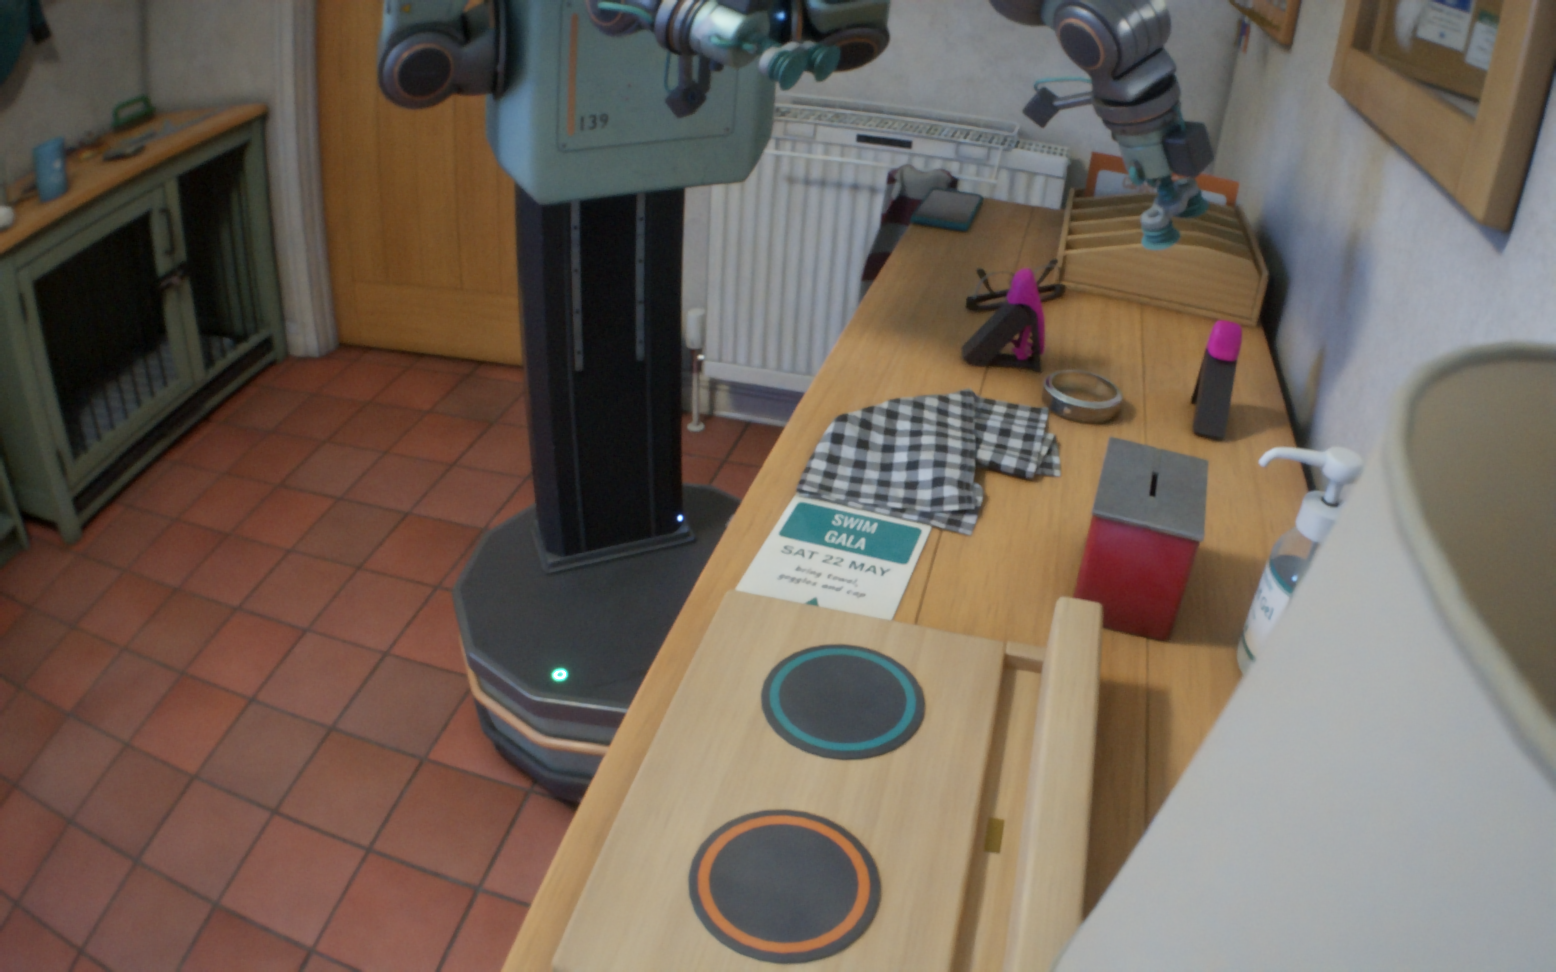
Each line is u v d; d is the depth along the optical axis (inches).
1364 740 4.74
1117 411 37.18
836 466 32.09
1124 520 25.73
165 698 57.17
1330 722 5.13
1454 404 7.31
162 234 71.28
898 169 72.85
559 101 37.63
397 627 67.62
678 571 61.35
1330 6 42.96
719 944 17.70
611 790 21.10
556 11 35.21
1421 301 28.39
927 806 21.10
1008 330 38.46
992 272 47.69
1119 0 26.36
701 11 28.13
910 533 29.96
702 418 95.73
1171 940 6.35
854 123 75.77
